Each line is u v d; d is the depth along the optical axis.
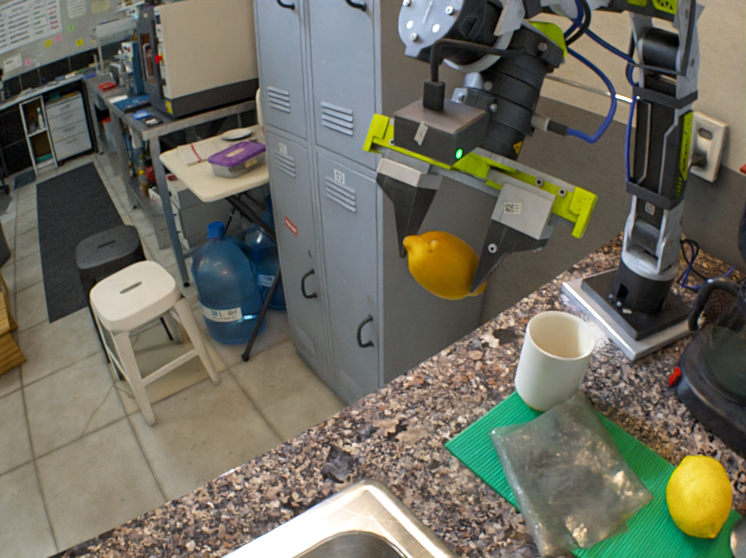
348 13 0.865
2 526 1.129
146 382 1.517
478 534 0.420
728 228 0.775
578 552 0.386
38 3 3.351
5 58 3.416
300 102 1.145
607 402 0.547
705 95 0.708
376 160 0.993
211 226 1.746
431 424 0.538
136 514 1.278
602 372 0.589
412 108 0.275
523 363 0.525
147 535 0.409
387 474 0.484
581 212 0.305
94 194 3.318
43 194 3.449
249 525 0.431
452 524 0.432
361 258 1.195
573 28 0.298
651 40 0.414
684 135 0.457
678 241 0.587
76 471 1.382
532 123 0.317
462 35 0.262
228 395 1.718
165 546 0.401
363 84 0.924
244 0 1.749
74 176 3.718
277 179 1.417
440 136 0.260
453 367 0.611
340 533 0.426
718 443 0.469
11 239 2.819
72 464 1.403
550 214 0.316
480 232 1.317
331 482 0.477
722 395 0.480
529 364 0.511
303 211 1.355
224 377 1.793
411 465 0.493
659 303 0.640
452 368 0.610
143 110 2.061
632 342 0.611
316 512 0.443
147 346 1.929
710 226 0.811
